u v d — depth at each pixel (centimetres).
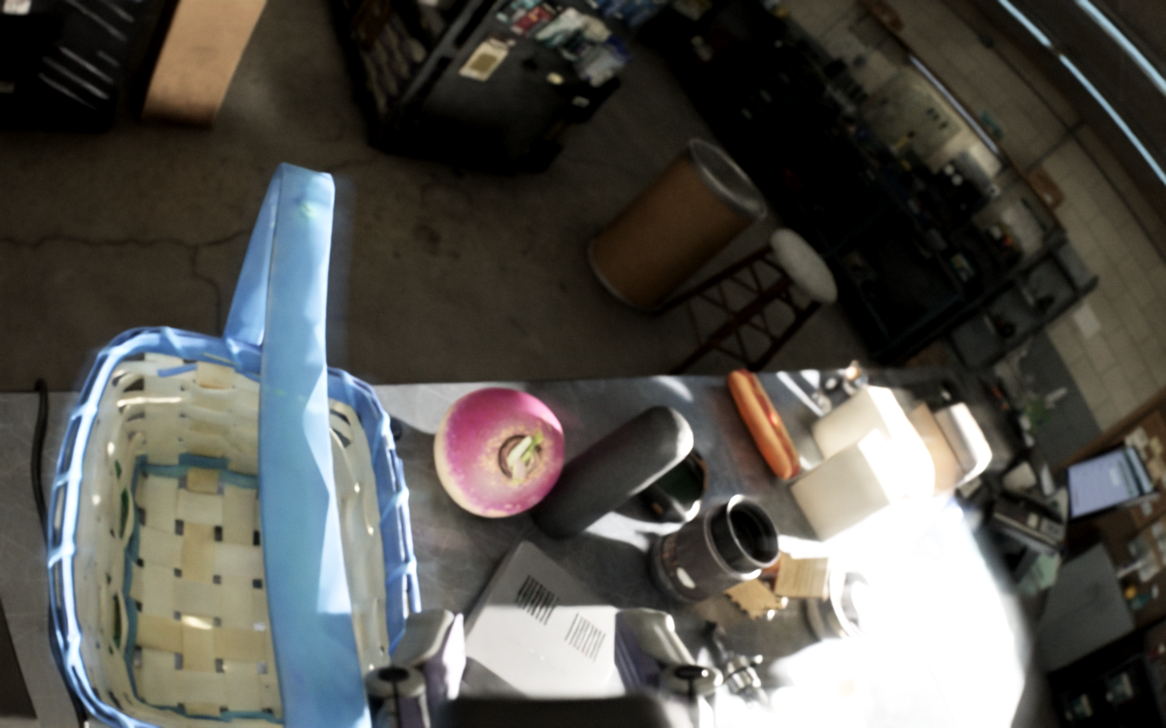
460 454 41.8
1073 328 413.6
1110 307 390.8
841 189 549.6
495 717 5.1
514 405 43.6
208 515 32.4
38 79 117.9
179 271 147.8
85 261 127.9
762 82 518.7
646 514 57.7
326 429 16.1
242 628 30.2
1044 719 343.7
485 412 42.6
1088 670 380.8
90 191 137.4
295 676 11.6
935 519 102.8
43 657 21.2
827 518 73.0
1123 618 339.6
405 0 244.5
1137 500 129.6
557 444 45.1
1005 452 167.4
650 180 382.6
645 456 42.5
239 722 24.3
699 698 10.9
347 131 226.8
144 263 140.9
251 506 34.2
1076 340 412.0
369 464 30.5
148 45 178.4
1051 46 309.3
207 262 155.6
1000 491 147.3
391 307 192.9
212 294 151.8
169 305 140.8
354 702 12.1
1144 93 231.3
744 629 56.7
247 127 192.6
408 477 44.2
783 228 508.0
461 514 45.3
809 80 503.7
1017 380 248.7
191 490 32.5
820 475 73.2
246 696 27.8
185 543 30.6
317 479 15.0
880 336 521.6
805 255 249.2
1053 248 386.9
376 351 179.7
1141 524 364.6
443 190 244.2
